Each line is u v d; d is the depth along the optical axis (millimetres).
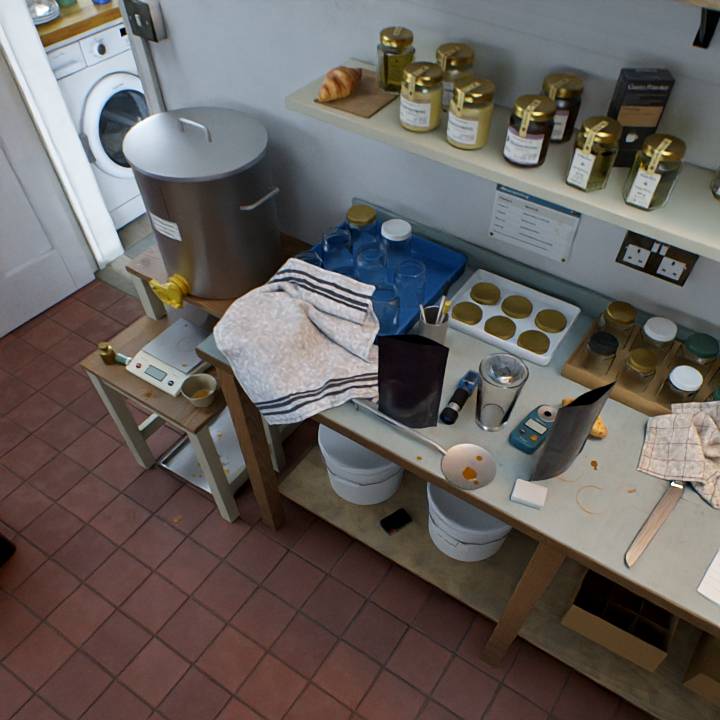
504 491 1144
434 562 1807
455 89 1045
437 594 1956
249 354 1269
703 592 1027
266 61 1466
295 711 1735
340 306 1325
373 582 1974
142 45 1625
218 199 1435
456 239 1509
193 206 1435
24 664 1790
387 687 1781
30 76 2218
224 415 2363
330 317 1337
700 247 969
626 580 1049
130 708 1727
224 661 1812
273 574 1981
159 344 1771
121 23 2559
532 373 1327
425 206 1508
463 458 1183
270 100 1542
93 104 2581
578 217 1302
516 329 1403
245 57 1492
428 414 1192
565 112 1079
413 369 1098
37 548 2014
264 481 1818
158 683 1769
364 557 2026
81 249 2674
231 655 1823
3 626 1854
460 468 1169
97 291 2773
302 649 1840
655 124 1028
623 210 1011
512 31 1122
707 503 1141
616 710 1765
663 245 1197
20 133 2233
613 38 1042
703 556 1075
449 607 1932
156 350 1756
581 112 1154
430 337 1317
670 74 983
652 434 1215
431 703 1758
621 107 1004
